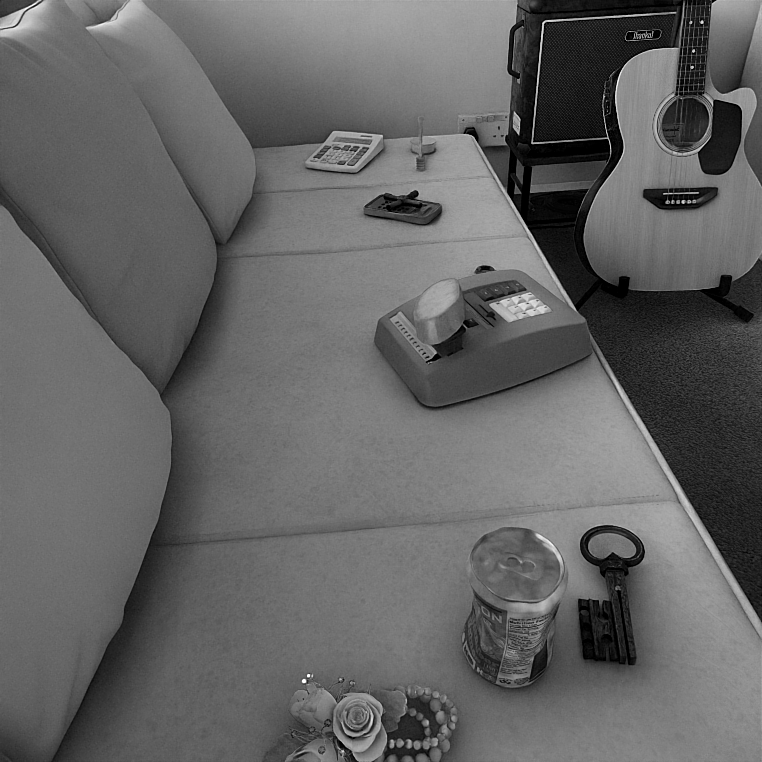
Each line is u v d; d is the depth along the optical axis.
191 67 1.127
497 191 1.273
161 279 0.775
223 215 1.119
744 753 0.448
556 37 1.442
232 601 0.562
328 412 0.764
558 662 0.505
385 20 1.652
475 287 0.850
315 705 0.441
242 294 0.990
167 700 0.494
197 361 0.852
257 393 0.796
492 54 1.719
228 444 0.725
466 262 1.041
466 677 0.500
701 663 0.499
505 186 1.947
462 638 0.507
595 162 1.922
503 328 0.770
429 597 0.558
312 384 0.807
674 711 0.472
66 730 0.467
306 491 0.666
